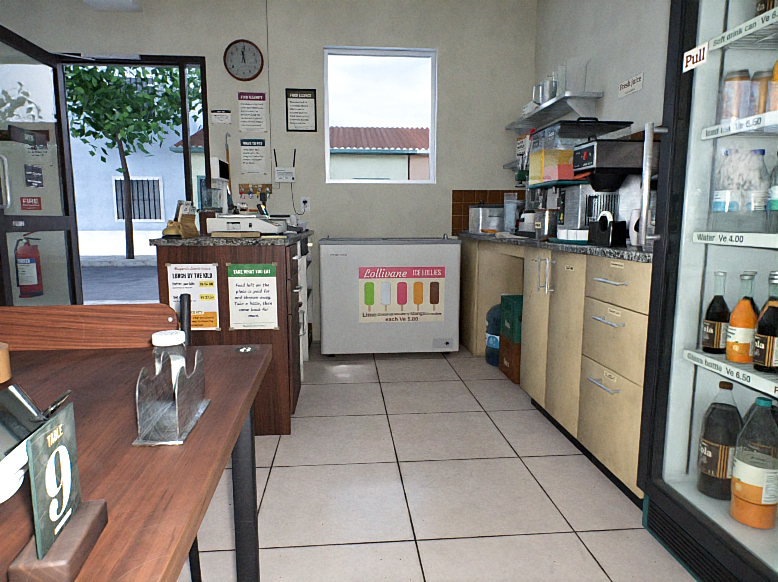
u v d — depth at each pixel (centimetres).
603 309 184.3
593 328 191.9
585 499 181.2
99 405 68.2
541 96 348.5
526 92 408.6
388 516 170.9
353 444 225.8
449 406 271.9
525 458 212.4
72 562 34.4
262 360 90.1
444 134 407.7
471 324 375.8
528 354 260.0
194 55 384.2
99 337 105.7
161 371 63.4
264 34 386.3
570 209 267.6
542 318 241.1
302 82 393.3
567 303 214.0
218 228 255.2
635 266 163.8
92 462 52.1
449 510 174.4
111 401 69.7
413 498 181.9
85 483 48.0
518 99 408.8
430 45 397.5
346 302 358.9
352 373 330.7
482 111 407.7
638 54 264.3
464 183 414.4
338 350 363.1
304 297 353.1
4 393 35.3
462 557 150.1
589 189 257.0
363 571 144.1
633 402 165.9
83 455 53.7
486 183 415.9
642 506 173.4
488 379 318.0
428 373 330.6
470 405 273.3
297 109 395.1
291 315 228.9
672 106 139.2
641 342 161.0
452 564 147.0
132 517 42.5
